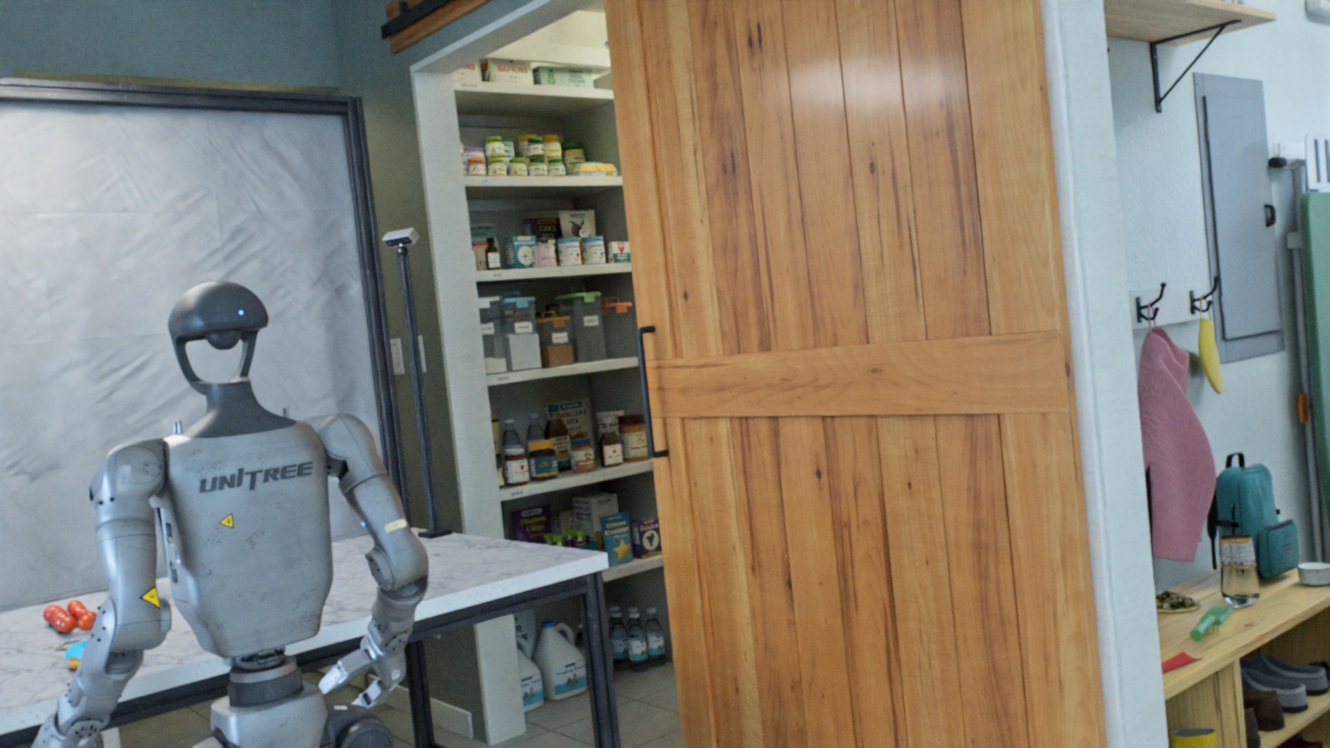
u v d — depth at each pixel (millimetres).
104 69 3328
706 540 2537
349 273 2884
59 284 2447
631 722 3557
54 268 2442
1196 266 2894
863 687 2223
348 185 2887
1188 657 2215
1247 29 3118
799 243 2225
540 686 3801
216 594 1449
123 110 2546
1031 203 1816
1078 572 1823
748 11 2262
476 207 4065
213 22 3529
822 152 2154
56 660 1874
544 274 3782
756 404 2349
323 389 2813
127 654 1381
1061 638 1860
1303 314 3210
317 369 2806
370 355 2890
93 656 1347
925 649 2095
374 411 2912
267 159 2751
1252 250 3065
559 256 3910
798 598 2334
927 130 1967
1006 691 1968
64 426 2448
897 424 2088
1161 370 2615
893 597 2143
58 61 3253
